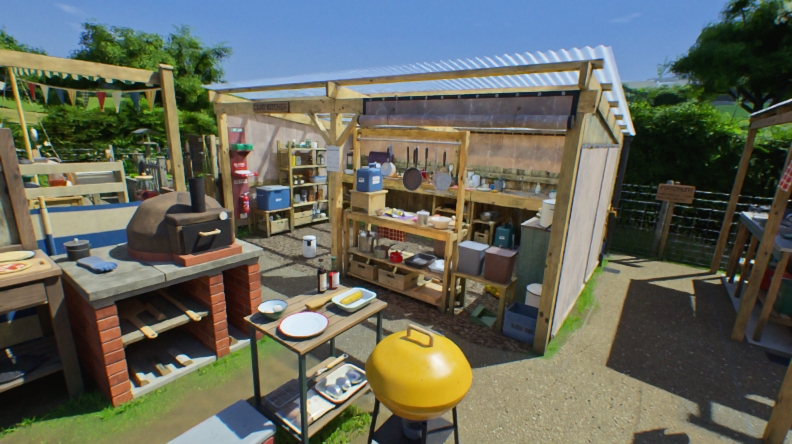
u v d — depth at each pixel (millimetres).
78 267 2278
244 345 2859
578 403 2389
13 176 2188
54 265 2092
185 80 21382
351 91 3893
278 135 6083
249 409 1763
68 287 2345
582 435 2130
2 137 2123
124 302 2638
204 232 2470
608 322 3481
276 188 5708
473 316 3367
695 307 3879
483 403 2355
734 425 2253
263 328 1739
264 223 5857
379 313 2046
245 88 4674
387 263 3849
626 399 2444
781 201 2888
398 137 7012
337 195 4011
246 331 2953
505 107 2703
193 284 2694
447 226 3521
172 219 2336
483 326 3316
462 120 2835
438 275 3539
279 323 1741
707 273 4933
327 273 4410
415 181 3584
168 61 20064
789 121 3063
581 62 2275
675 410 2360
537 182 5516
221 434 1613
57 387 2347
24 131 4062
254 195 5929
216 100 5112
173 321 2425
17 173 2199
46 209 2464
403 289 3806
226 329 2695
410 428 1704
